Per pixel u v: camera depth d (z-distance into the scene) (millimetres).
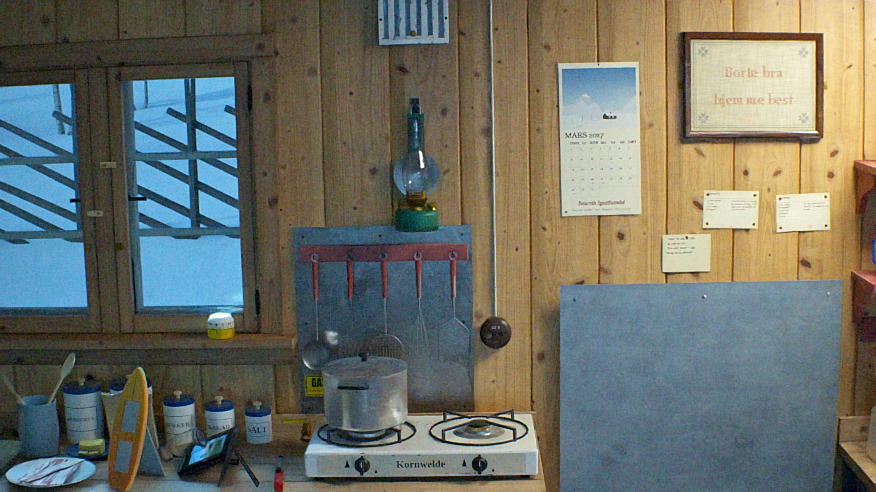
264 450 3375
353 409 3143
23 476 3086
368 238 3451
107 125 3419
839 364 3458
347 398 3142
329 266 3465
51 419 3296
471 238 3445
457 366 3503
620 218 3435
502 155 3414
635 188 3418
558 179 3421
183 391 3534
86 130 3424
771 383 3470
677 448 3504
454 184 3428
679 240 3438
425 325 3486
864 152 3399
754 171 3408
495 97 3390
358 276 3468
